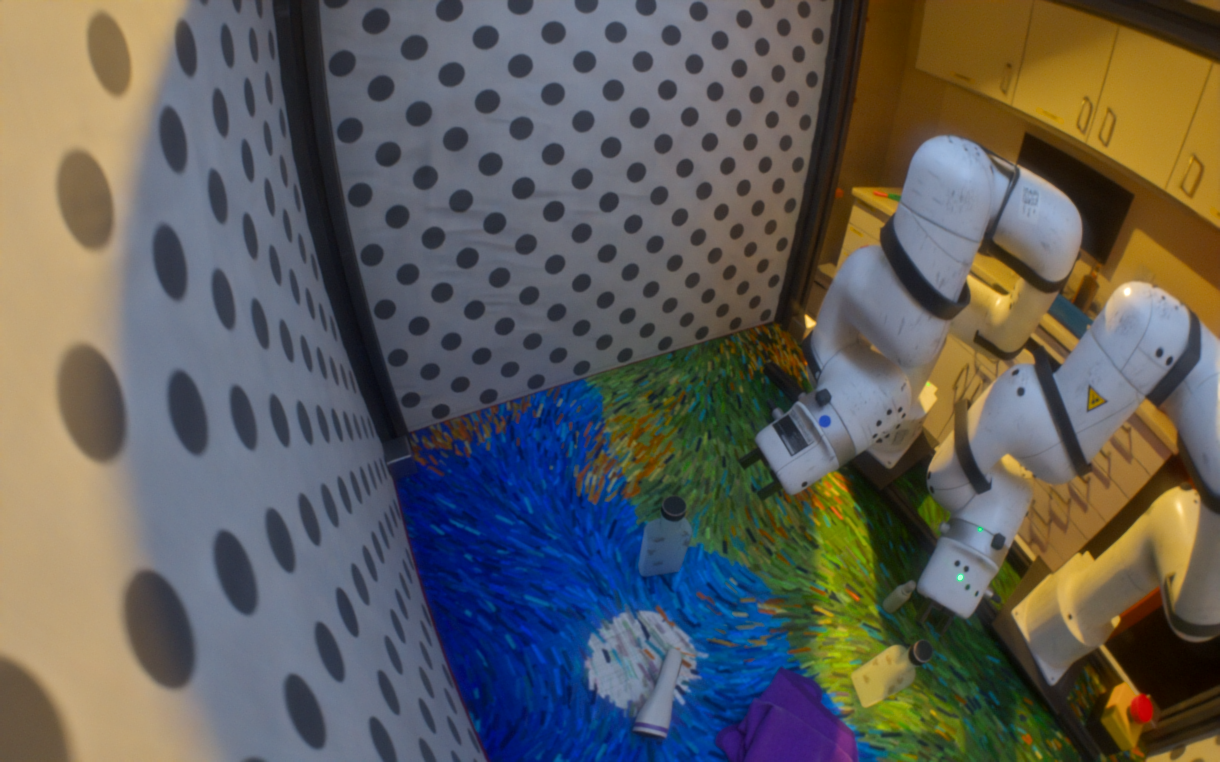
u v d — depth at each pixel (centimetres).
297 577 16.4
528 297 63.3
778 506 60.7
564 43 43.0
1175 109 50.6
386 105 39.1
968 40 103.1
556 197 55.8
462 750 30.3
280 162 29.0
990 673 40.1
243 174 19.6
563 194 55.9
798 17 50.4
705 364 80.8
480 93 43.1
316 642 15.3
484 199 51.6
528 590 51.5
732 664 45.5
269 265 24.0
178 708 5.6
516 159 50.2
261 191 23.3
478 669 44.0
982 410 33.3
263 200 23.7
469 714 40.1
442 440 66.7
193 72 11.6
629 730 40.1
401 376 61.1
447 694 36.7
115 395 7.1
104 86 5.9
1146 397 20.3
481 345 64.5
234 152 17.9
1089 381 24.0
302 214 36.9
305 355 30.1
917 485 62.9
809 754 35.2
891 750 35.8
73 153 5.1
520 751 37.8
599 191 57.8
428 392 65.0
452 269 55.4
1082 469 26.2
